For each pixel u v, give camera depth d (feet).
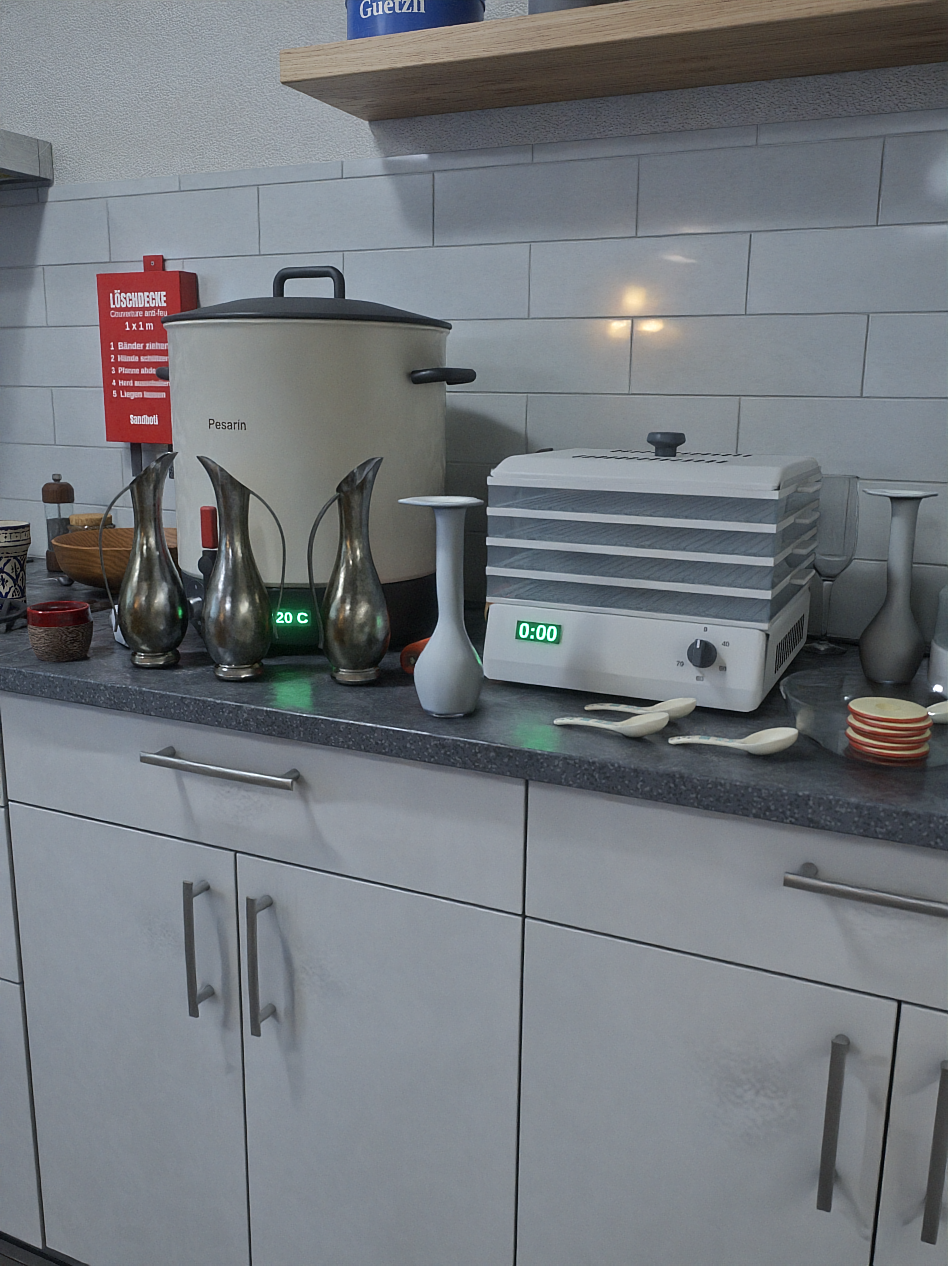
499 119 4.902
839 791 2.858
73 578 5.333
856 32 3.804
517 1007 3.451
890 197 4.280
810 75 4.322
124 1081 4.301
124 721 3.927
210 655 3.848
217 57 5.443
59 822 4.171
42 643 4.056
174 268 5.766
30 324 6.258
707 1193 3.291
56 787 4.141
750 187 4.489
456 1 4.367
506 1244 3.653
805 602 4.192
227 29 5.390
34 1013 4.452
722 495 3.422
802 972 3.029
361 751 3.424
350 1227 3.939
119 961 4.180
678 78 4.386
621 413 4.900
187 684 3.808
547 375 5.013
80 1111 4.449
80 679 3.873
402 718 3.445
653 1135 3.332
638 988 3.256
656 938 3.198
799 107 4.378
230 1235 4.215
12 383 6.402
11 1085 4.585
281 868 3.750
